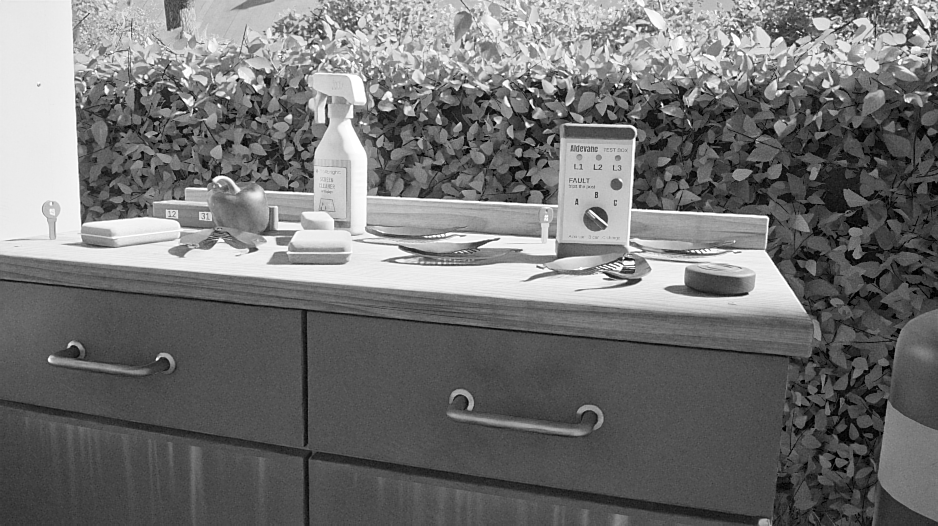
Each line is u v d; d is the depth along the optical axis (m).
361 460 0.773
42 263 0.819
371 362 0.737
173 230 0.964
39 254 0.836
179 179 2.308
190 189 1.276
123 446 0.841
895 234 1.735
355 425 0.752
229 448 0.800
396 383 0.733
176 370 0.805
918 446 0.412
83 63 2.295
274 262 0.824
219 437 0.820
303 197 1.217
